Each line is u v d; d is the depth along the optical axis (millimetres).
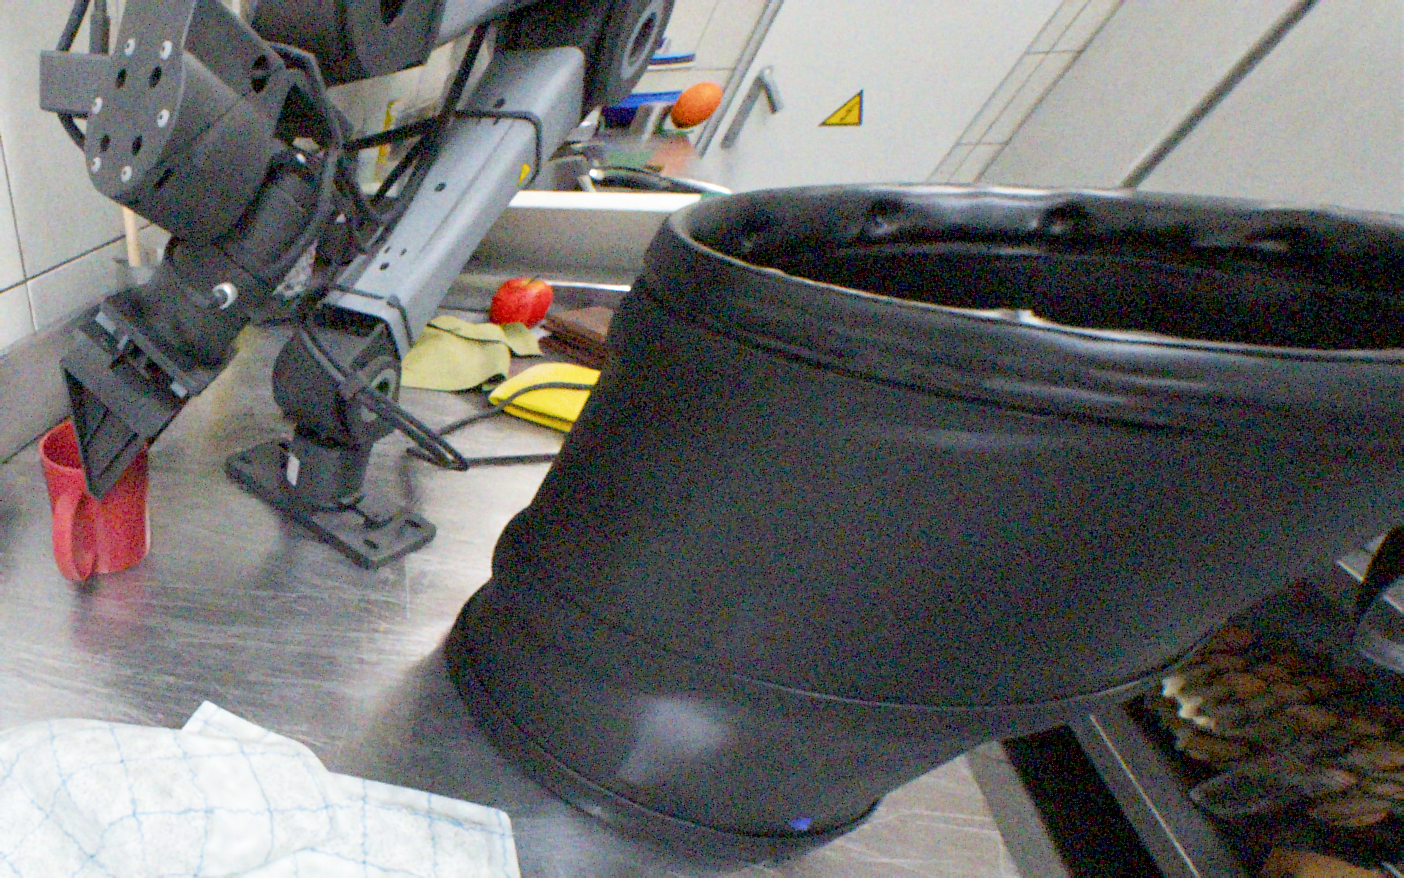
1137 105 1289
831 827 256
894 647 183
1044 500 147
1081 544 148
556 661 274
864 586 178
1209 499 135
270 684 362
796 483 178
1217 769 939
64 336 602
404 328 387
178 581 438
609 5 339
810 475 174
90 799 265
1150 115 1251
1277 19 1089
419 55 269
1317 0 1063
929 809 281
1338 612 982
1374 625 764
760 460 183
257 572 439
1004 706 182
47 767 291
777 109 1763
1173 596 152
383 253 387
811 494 176
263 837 262
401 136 393
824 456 170
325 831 273
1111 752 974
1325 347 177
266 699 353
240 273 293
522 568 284
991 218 224
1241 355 118
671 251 200
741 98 1816
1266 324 187
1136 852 1007
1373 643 160
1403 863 806
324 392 390
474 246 385
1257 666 961
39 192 533
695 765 246
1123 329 212
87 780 272
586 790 282
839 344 156
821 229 243
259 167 245
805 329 161
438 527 465
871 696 193
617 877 268
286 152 252
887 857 266
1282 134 1005
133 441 353
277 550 457
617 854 275
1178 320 202
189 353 327
